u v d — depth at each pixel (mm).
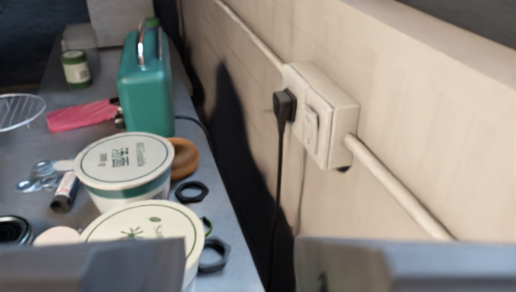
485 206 317
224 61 1175
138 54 687
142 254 79
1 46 3600
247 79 956
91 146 590
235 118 1157
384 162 446
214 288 503
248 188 1142
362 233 523
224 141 1391
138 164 552
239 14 931
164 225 454
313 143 504
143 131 723
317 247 100
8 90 2846
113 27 1758
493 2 351
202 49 1524
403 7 457
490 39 361
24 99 936
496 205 307
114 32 1770
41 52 3476
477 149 316
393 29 392
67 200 611
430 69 352
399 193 397
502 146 293
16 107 833
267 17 745
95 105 886
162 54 753
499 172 299
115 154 572
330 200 604
